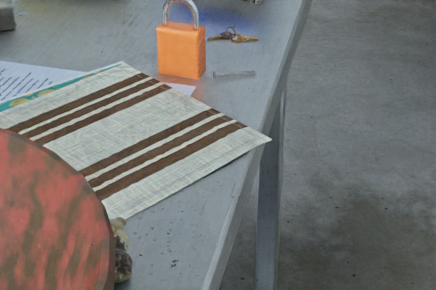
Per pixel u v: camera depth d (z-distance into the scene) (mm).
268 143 1337
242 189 784
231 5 1143
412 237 2026
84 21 1098
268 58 1005
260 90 937
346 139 2408
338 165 2294
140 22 1096
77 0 1158
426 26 3067
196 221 733
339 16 3151
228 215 741
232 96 925
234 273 1916
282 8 1133
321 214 2105
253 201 2153
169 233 719
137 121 869
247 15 1114
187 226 727
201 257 691
